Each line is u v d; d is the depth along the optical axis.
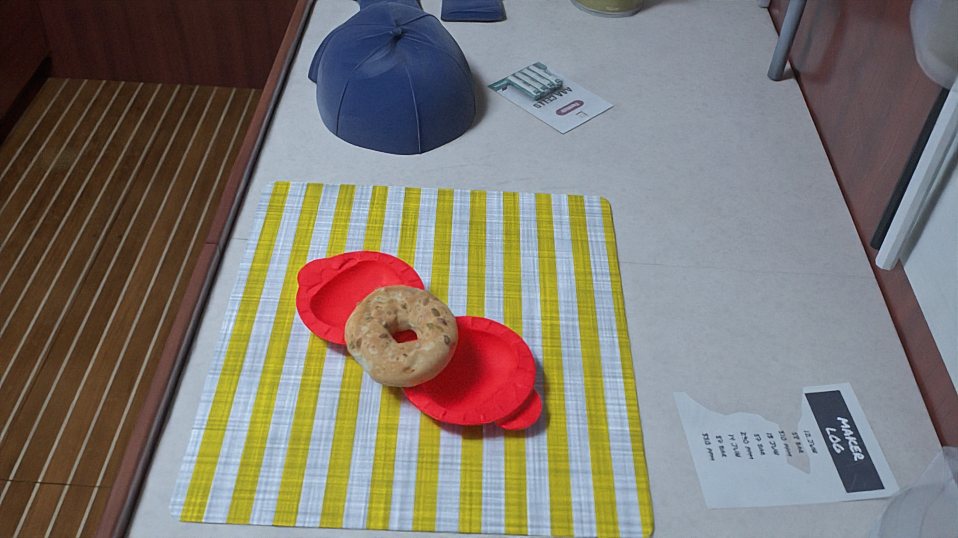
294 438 0.649
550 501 0.622
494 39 1.073
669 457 0.655
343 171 0.876
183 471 0.624
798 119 0.983
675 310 0.763
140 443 0.622
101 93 2.503
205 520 0.598
